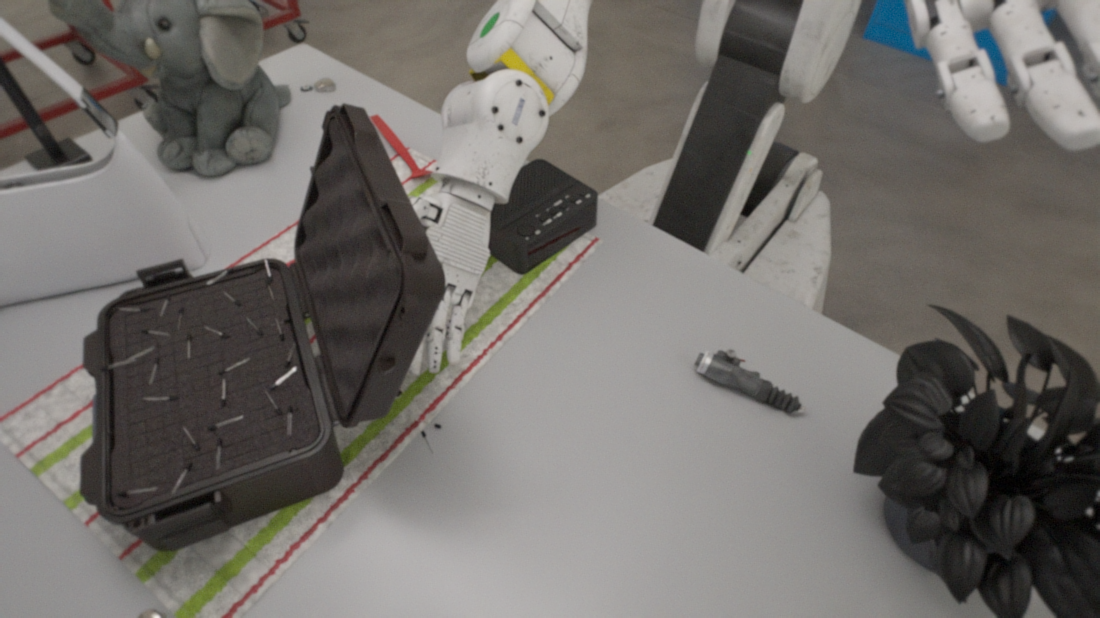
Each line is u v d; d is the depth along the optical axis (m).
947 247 1.845
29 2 2.724
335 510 0.544
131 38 0.691
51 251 0.661
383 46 2.547
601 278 0.738
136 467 0.489
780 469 0.584
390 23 2.678
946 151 2.162
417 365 0.588
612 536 0.539
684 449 0.595
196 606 0.491
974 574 0.414
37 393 0.613
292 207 0.807
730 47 0.990
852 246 1.838
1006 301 1.709
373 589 0.506
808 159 1.317
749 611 0.502
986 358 0.482
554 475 0.575
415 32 2.631
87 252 0.674
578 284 0.731
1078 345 1.615
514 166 0.603
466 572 0.517
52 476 0.558
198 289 0.610
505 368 0.651
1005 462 0.431
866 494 0.570
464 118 0.605
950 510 0.427
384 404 0.496
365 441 0.588
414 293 0.421
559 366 0.654
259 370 0.550
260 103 0.845
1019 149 2.181
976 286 1.744
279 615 0.492
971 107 0.206
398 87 2.346
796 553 0.533
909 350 0.513
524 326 0.688
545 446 0.594
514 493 0.562
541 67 0.612
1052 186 2.048
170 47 0.721
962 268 1.789
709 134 1.055
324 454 0.515
